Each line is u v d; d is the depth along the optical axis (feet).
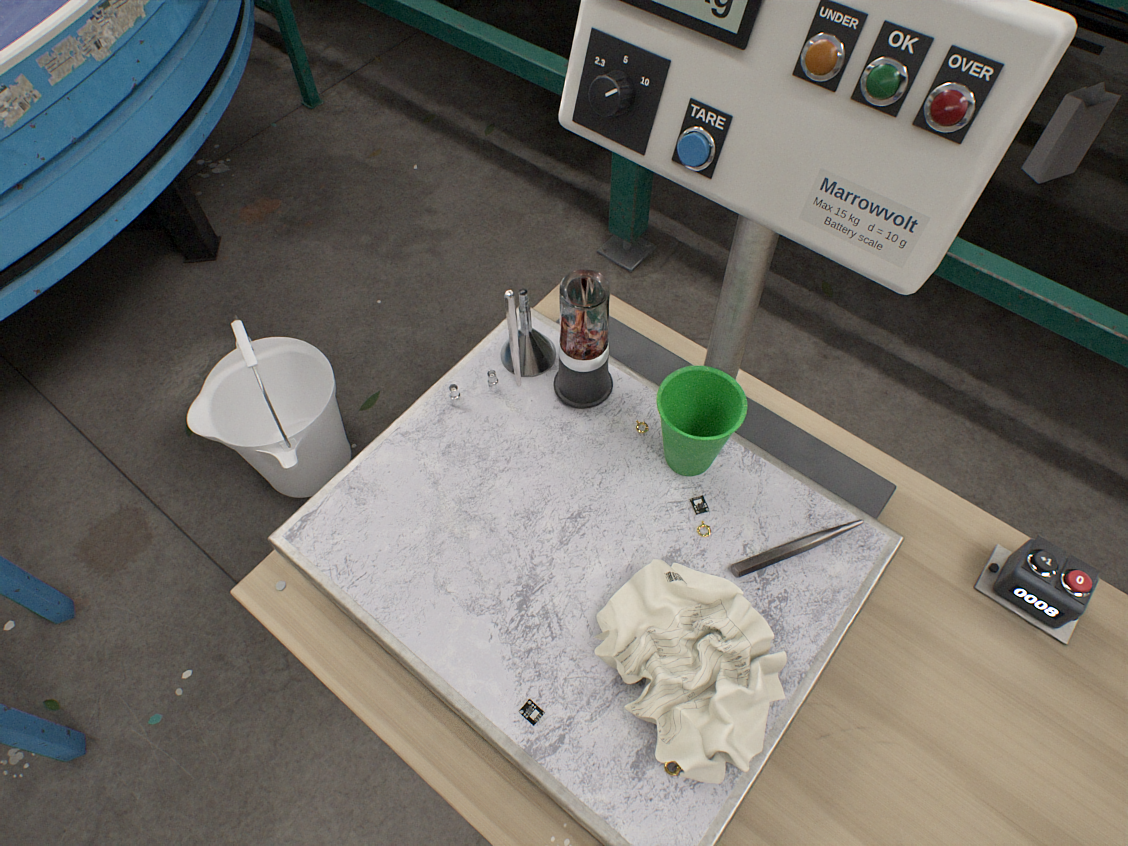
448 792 2.320
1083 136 6.938
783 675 2.213
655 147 1.799
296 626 2.611
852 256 1.631
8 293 4.048
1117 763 2.318
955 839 2.219
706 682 2.174
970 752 2.347
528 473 2.594
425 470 2.609
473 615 2.329
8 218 3.848
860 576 2.371
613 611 2.273
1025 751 2.344
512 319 2.453
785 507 2.505
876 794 2.290
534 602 2.348
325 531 2.492
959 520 2.774
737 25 1.548
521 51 5.930
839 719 2.410
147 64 4.273
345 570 2.417
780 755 2.357
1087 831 2.220
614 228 6.594
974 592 2.625
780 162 1.636
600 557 2.424
